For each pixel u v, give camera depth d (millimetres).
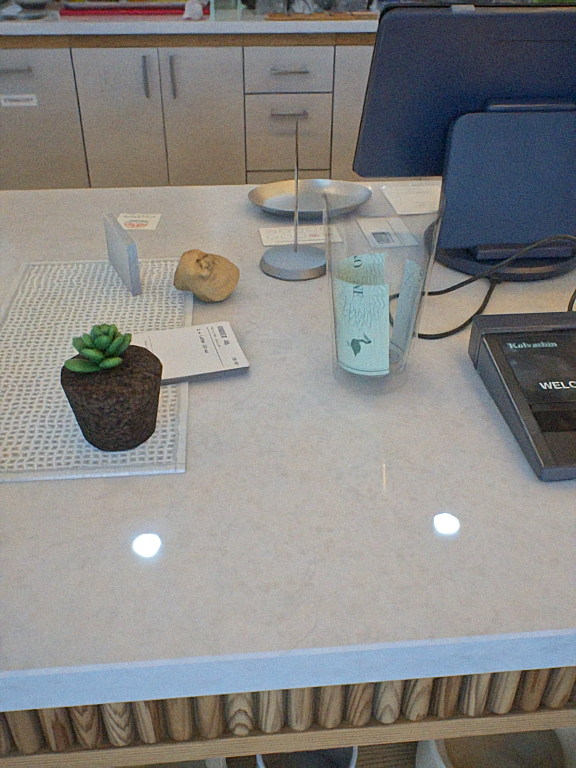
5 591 419
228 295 708
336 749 776
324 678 401
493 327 601
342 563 439
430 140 772
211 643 392
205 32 2243
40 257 799
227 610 410
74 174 2457
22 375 601
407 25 647
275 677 397
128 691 392
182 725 464
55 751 466
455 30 655
